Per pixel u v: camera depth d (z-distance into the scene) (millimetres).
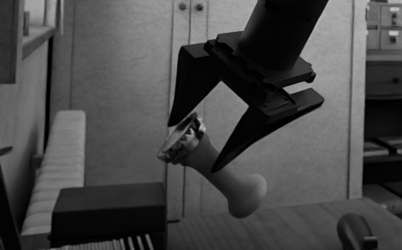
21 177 1137
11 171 969
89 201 432
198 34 1941
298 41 463
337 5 2157
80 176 941
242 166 2003
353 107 2169
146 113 1878
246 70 453
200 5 1919
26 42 876
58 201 430
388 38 2543
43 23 1546
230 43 477
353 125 2168
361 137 2180
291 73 478
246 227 536
